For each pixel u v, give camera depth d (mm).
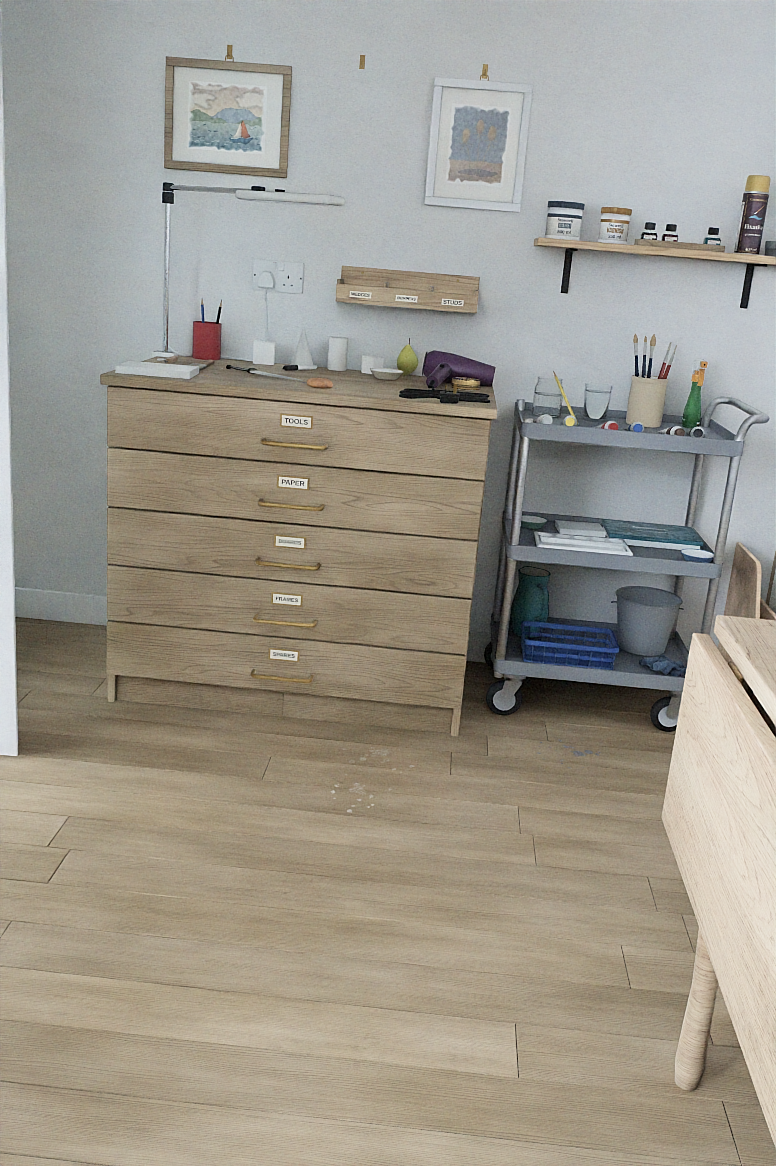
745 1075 1718
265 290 3093
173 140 3010
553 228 2904
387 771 2623
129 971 1841
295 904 2065
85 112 3011
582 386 3136
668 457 3178
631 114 2923
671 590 3292
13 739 2514
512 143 2956
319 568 2692
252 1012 1767
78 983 1801
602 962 1969
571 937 2034
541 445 3192
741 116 2907
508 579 2858
